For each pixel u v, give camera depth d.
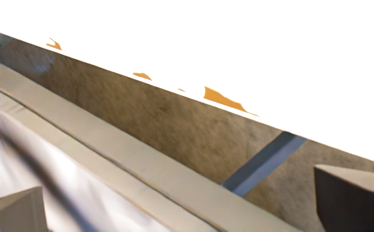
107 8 0.290
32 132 0.450
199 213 0.335
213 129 2.105
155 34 0.267
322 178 0.115
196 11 0.235
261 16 0.207
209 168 2.271
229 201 0.336
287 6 0.194
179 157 2.421
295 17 0.194
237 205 0.332
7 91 0.515
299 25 0.195
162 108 2.324
